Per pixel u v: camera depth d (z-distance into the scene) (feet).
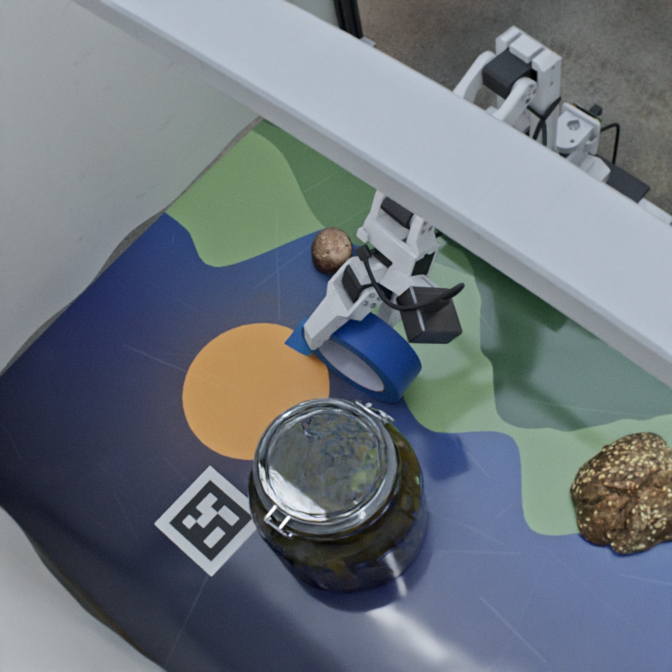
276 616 3.048
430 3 7.140
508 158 0.966
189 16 1.109
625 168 6.311
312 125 1.019
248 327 3.496
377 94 1.021
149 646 3.053
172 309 3.568
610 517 2.947
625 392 3.211
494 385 3.285
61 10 2.796
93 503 3.288
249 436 3.321
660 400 3.181
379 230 2.804
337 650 2.978
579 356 3.287
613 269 0.900
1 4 2.621
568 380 3.256
